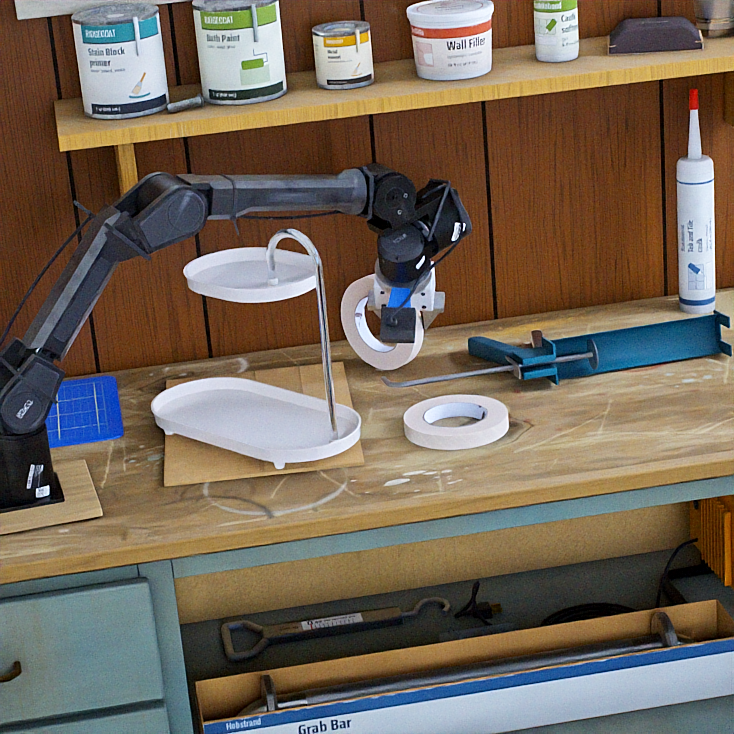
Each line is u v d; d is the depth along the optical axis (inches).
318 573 110.85
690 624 101.61
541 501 86.96
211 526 85.49
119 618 85.27
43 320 86.41
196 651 107.35
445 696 95.82
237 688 98.22
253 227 103.58
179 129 92.98
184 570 85.90
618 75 95.88
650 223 107.51
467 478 88.05
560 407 94.87
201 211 86.90
